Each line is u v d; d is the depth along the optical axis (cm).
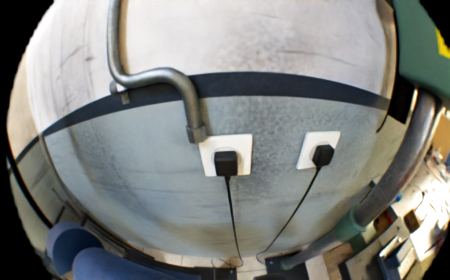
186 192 28.2
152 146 21.1
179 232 43.7
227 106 18.5
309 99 18.4
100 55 10.9
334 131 21.1
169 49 13.4
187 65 15.0
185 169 24.4
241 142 20.5
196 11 11.0
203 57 14.7
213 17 11.7
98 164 22.9
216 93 17.4
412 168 9.2
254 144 22.2
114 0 5.1
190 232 43.1
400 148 12.9
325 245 32.9
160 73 13.0
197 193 28.5
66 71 8.9
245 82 16.8
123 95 15.5
